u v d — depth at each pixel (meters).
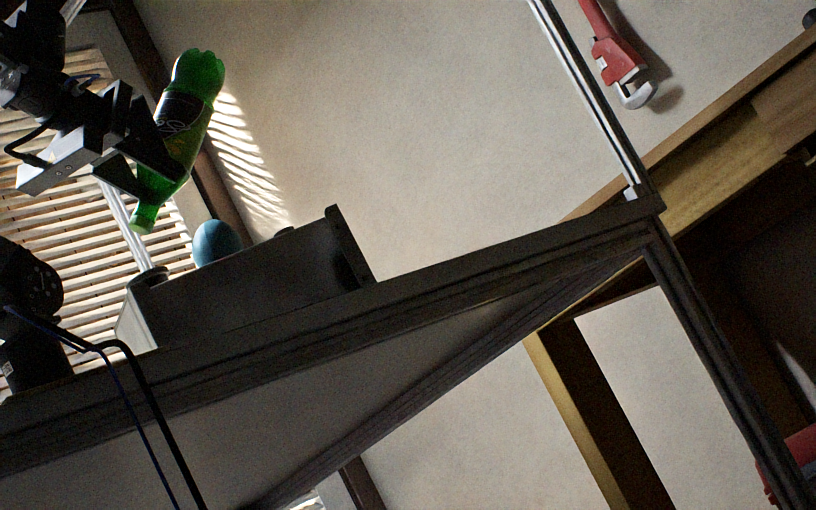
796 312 2.716
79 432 1.488
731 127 2.153
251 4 3.548
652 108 2.836
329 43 3.396
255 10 3.543
